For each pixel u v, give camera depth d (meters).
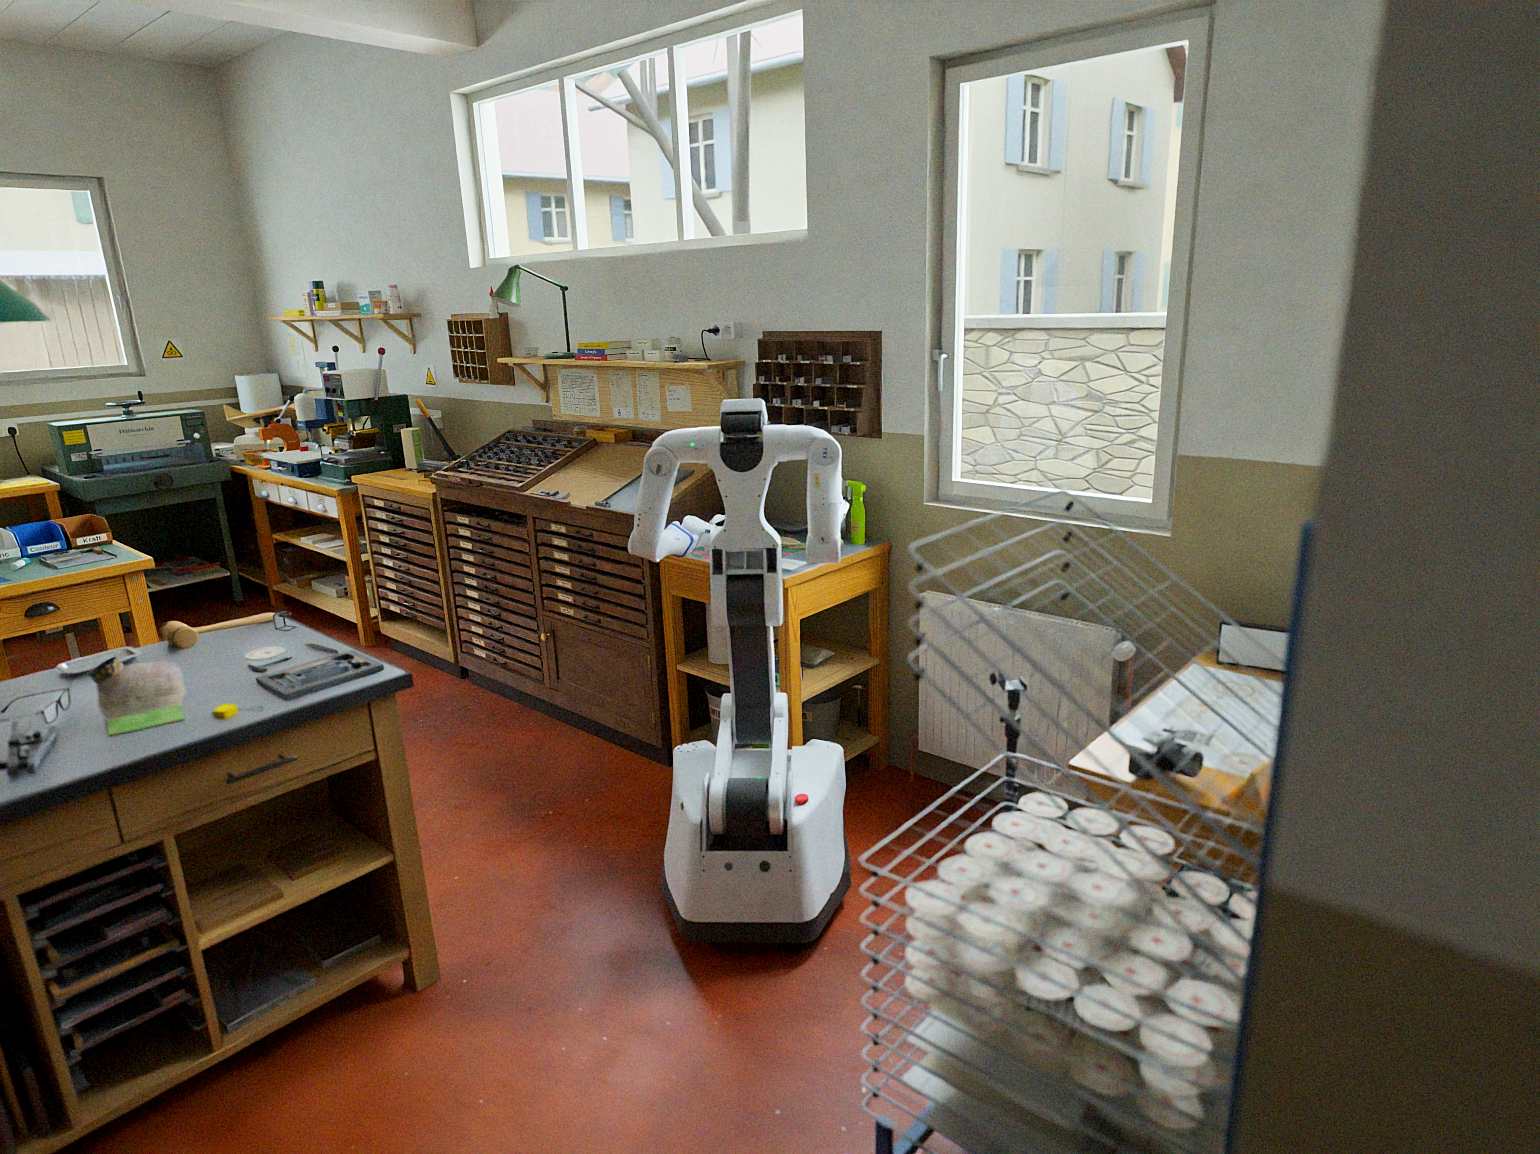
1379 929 0.732
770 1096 2.208
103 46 5.664
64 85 5.677
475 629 4.476
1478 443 0.622
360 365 5.845
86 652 5.321
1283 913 0.779
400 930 2.564
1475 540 0.635
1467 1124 0.723
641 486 2.741
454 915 2.906
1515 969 0.678
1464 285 0.607
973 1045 1.751
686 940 2.756
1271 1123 0.829
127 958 2.090
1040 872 1.746
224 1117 2.203
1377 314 0.642
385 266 5.381
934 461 3.361
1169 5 2.501
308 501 5.326
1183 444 2.722
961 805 3.426
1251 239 2.488
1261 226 2.465
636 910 2.899
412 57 4.747
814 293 3.455
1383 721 0.697
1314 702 0.725
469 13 4.332
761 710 2.929
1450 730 0.670
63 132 5.710
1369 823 0.719
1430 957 0.713
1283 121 2.380
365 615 5.222
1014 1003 1.766
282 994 2.362
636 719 3.784
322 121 5.468
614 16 3.786
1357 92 2.268
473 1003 2.536
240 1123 2.185
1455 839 0.684
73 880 2.014
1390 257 0.629
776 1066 2.294
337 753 2.310
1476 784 0.667
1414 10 0.592
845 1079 2.249
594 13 3.855
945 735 3.421
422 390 5.428
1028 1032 1.614
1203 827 1.994
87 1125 2.033
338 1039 2.427
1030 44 2.833
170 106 6.086
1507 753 0.651
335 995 2.412
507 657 4.467
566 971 2.645
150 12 5.065
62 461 5.456
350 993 2.589
